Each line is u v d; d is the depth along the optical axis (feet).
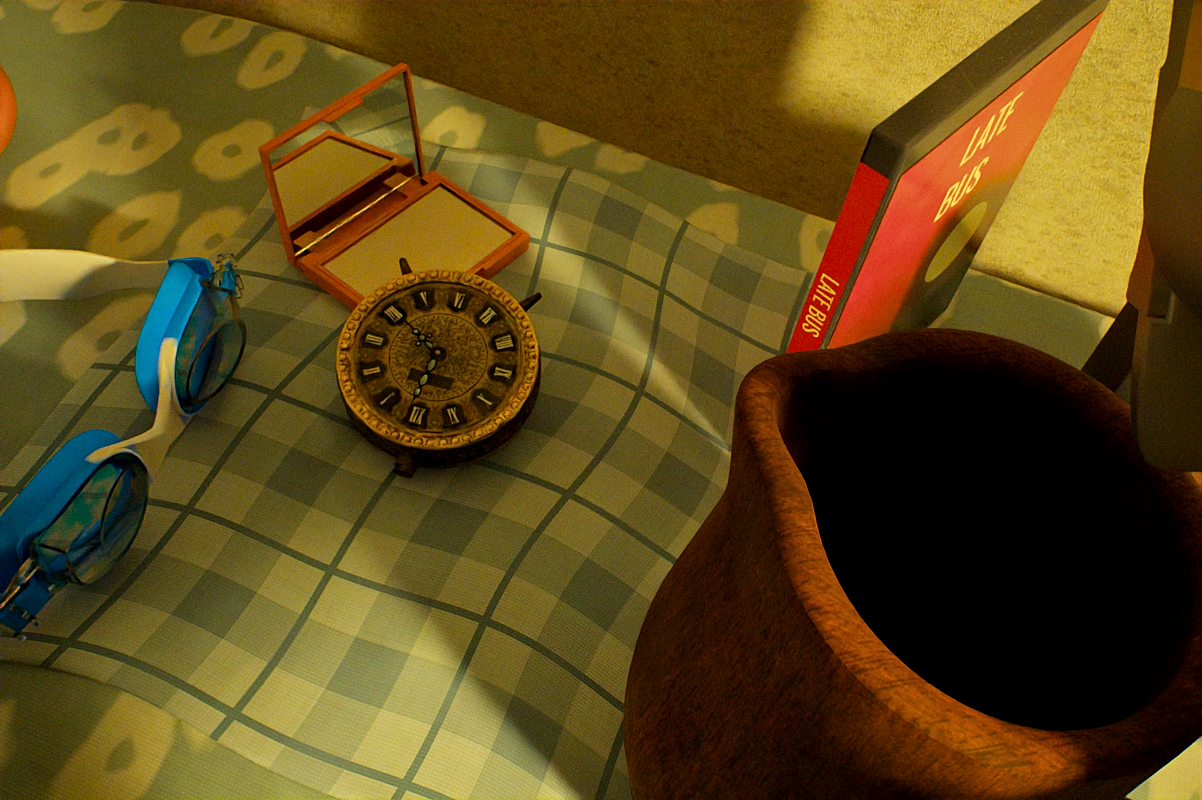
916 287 1.495
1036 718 1.125
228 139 1.818
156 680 1.283
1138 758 0.751
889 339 0.902
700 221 1.830
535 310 1.675
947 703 0.741
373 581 1.385
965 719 0.737
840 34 1.835
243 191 1.754
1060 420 0.937
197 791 1.219
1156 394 0.760
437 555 1.416
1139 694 0.881
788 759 0.850
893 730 0.749
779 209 1.867
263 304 1.623
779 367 0.865
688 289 1.727
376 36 2.183
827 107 1.937
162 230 1.687
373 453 1.494
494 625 1.369
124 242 1.665
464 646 1.349
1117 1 1.645
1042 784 0.740
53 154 1.754
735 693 0.880
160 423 1.369
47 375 1.513
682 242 1.791
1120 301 2.001
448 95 1.943
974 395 0.948
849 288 1.249
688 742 0.954
